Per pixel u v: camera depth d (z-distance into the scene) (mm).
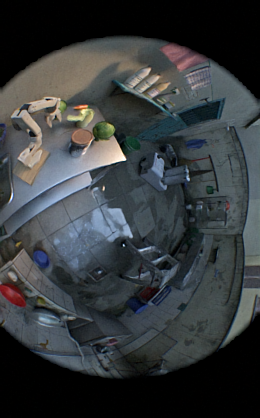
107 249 1219
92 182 891
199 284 1070
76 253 973
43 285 437
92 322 462
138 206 1553
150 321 732
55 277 719
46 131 218
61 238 887
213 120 474
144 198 1637
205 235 2457
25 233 581
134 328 614
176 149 2200
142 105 494
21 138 125
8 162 110
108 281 1173
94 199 1155
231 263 771
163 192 1995
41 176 253
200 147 1536
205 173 1837
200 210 2267
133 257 1468
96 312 803
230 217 1450
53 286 606
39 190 252
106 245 1215
